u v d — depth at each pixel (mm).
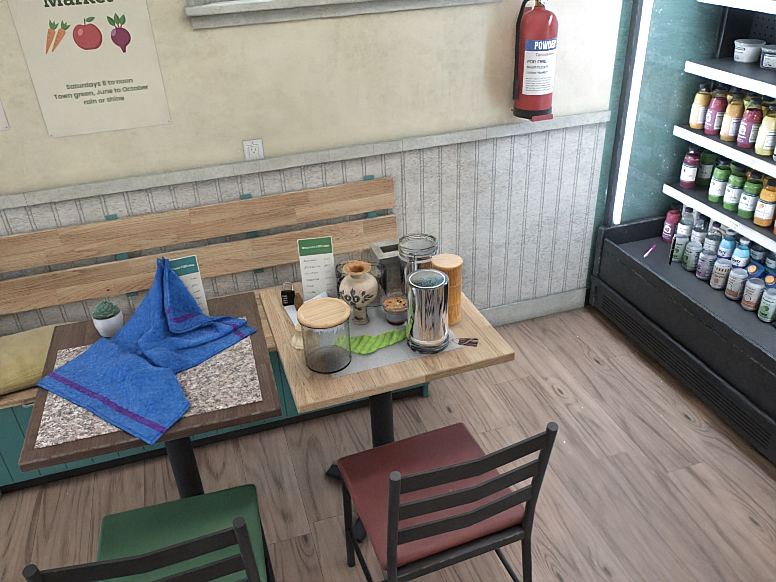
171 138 2368
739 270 2668
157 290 1912
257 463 2518
